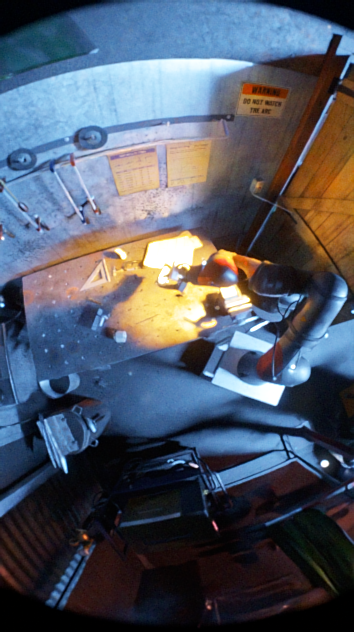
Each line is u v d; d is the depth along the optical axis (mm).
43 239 1058
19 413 1188
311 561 350
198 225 1441
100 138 595
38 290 1138
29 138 502
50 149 579
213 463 1590
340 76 391
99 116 525
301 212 1157
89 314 1097
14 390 994
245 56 364
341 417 1714
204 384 1833
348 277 1001
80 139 572
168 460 1174
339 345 1964
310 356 1925
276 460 1590
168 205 1152
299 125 712
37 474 950
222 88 505
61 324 1075
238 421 1724
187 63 384
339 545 405
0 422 980
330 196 893
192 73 428
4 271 1165
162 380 1838
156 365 1880
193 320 1099
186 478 1054
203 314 1111
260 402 1782
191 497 888
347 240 917
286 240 1422
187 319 1096
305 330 690
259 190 1141
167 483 1039
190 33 266
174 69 403
